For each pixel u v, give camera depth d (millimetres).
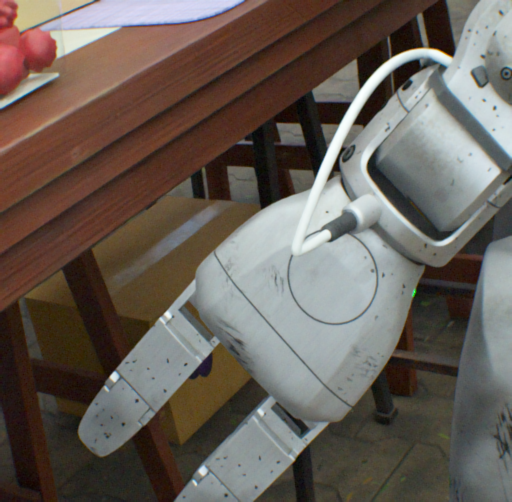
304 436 470
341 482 1581
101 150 446
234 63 511
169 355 472
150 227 1998
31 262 442
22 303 2377
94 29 552
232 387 1849
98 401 495
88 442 504
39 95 459
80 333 1789
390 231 416
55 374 1531
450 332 1881
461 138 402
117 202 480
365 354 440
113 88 448
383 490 1543
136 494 1664
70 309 1779
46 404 1967
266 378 454
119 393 489
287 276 439
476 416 543
